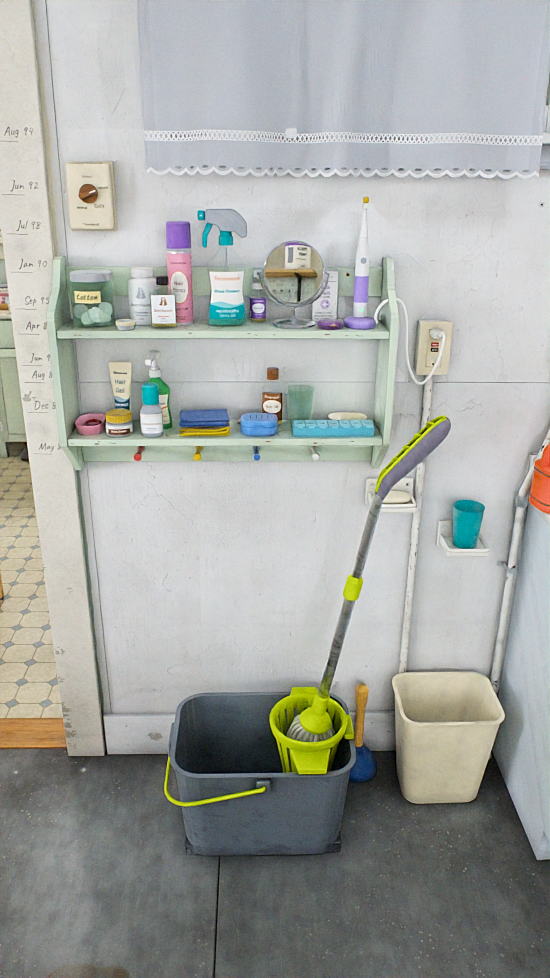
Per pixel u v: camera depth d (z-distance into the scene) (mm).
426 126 1359
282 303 1564
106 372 1610
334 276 1507
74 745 1979
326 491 1734
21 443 4336
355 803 1852
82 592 1797
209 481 1716
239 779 1587
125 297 1550
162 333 1450
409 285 1557
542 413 1675
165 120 1363
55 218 1485
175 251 1448
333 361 1616
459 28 1294
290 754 1658
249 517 1755
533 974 1442
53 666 2363
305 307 1569
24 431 4037
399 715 1813
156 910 1570
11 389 3945
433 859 1697
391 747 2019
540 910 1574
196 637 1880
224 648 1895
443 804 1850
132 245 1510
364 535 1480
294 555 1797
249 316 1573
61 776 1926
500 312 1584
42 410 1618
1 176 1433
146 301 1479
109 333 1447
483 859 1696
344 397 1648
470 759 1779
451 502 1755
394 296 1477
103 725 1980
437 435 1358
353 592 1526
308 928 1535
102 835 1752
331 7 1278
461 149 1370
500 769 1953
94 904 1581
